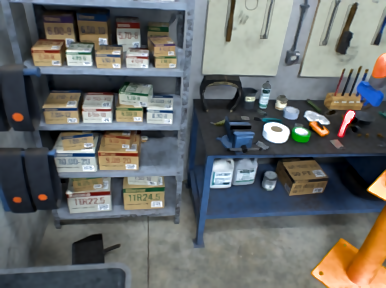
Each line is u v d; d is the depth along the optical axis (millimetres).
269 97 2489
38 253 2163
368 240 1959
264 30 2145
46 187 1562
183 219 2502
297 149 1913
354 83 2321
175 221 2442
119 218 2466
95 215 2322
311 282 2124
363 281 2076
